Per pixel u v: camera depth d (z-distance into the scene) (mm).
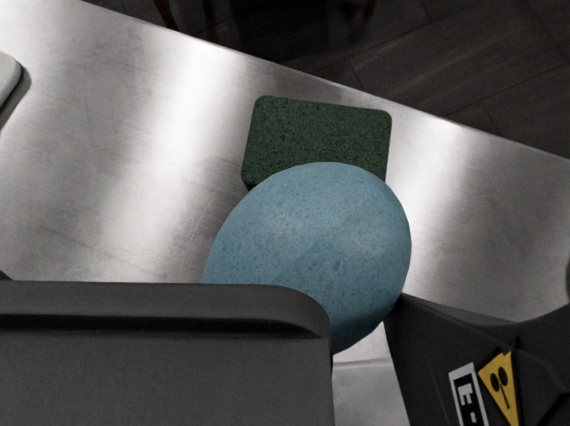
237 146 308
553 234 279
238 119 313
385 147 267
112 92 325
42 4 348
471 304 273
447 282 277
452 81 1271
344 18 1344
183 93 320
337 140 270
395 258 113
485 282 275
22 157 317
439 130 300
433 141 299
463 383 83
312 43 1331
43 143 319
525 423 63
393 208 117
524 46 1281
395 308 130
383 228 111
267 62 322
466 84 1266
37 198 309
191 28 1373
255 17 1366
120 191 306
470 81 1267
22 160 317
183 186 304
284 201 113
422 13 1329
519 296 272
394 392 248
